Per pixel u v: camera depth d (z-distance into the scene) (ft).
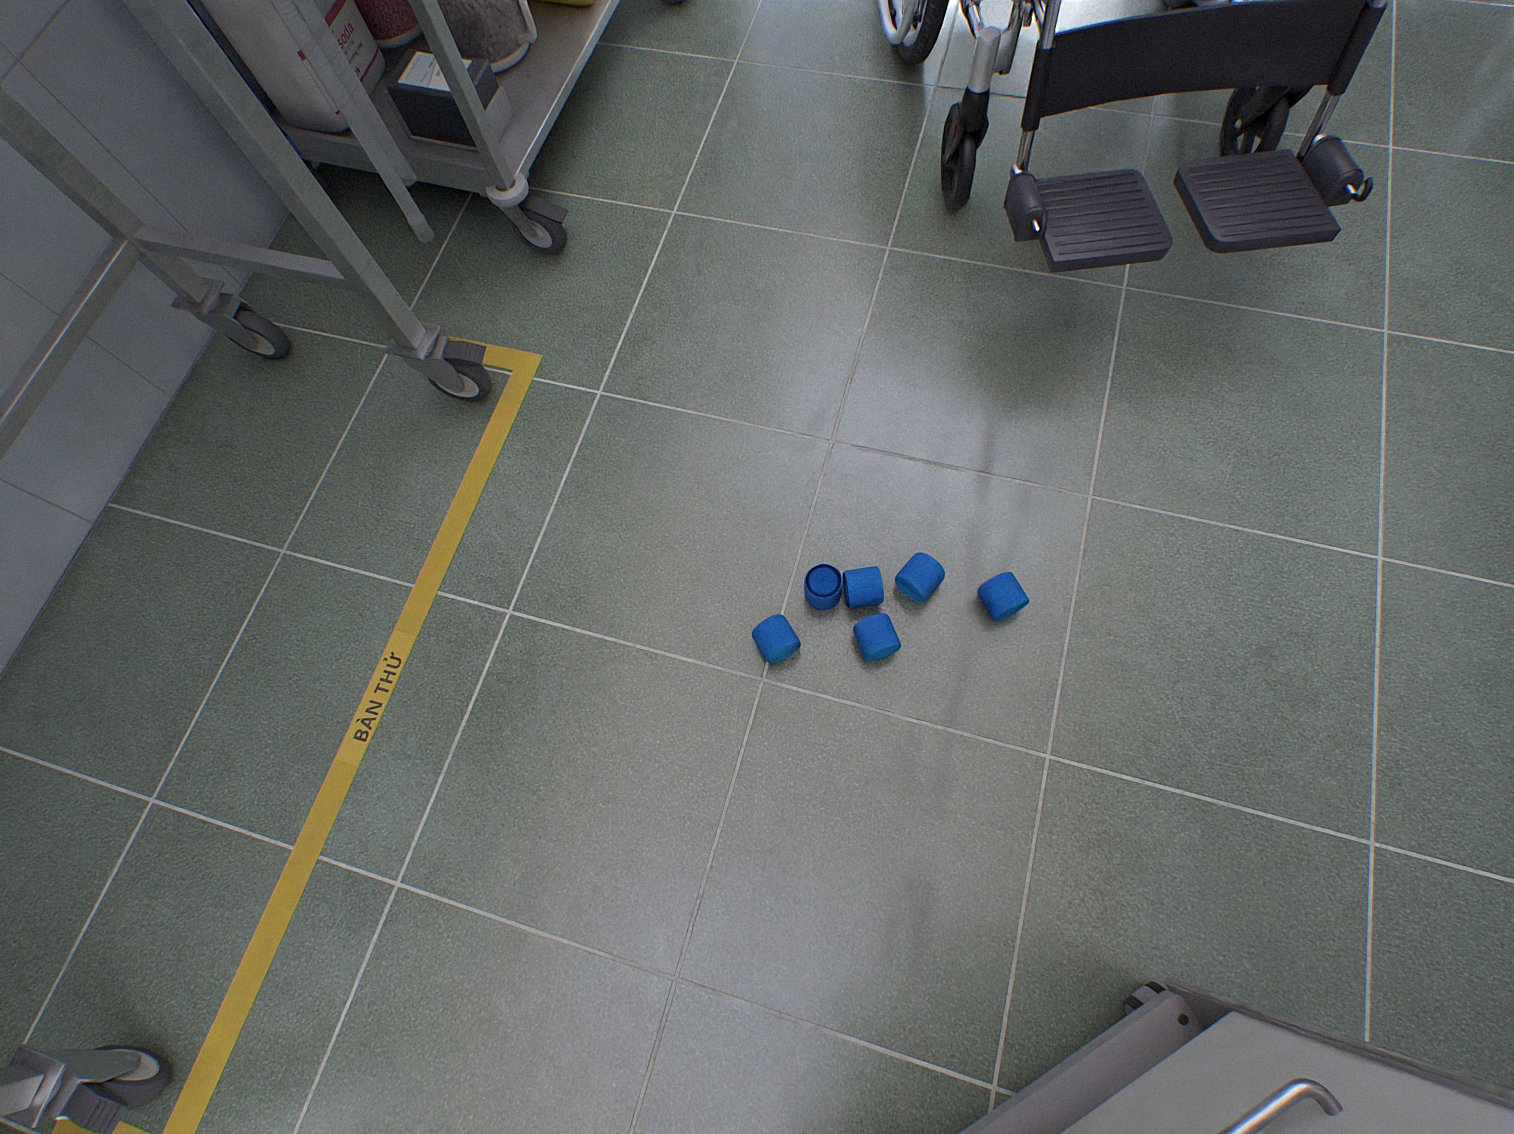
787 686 3.358
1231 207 3.308
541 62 4.105
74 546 3.842
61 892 3.282
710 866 3.123
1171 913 2.939
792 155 4.426
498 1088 2.905
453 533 3.738
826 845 3.117
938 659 3.346
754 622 3.468
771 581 3.530
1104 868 3.011
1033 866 3.032
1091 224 3.332
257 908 3.198
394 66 4.181
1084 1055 2.490
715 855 3.135
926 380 3.839
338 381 4.109
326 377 4.125
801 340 3.978
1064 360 3.819
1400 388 3.629
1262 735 3.138
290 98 3.861
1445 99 4.210
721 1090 2.848
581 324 4.120
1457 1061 2.712
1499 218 3.917
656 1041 2.922
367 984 3.065
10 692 3.623
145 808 3.381
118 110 3.557
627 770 3.281
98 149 3.516
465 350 3.634
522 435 3.905
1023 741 3.200
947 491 3.620
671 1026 2.933
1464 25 4.385
